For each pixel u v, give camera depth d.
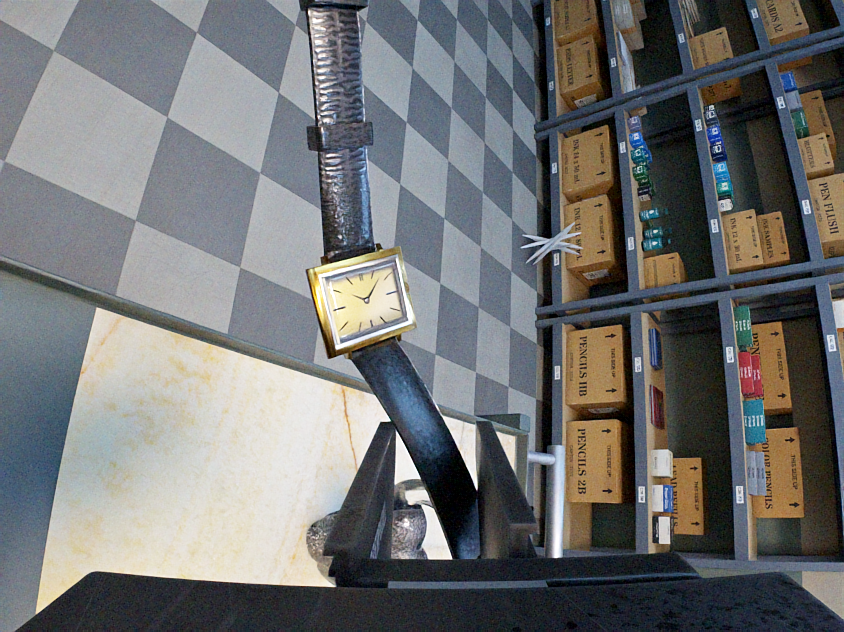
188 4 1.378
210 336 0.358
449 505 0.139
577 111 3.149
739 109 2.922
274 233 1.547
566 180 3.099
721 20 3.194
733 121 2.927
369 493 0.095
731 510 2.446
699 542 2.491
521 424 0.684
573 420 2.775
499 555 0.093
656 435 2.529
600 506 2.852
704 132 2.609
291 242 1.595
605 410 2.737
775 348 2.355
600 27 3.377
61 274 1.058
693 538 2.515
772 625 0.053
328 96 0.127
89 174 1.126
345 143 0.132
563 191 3.085
